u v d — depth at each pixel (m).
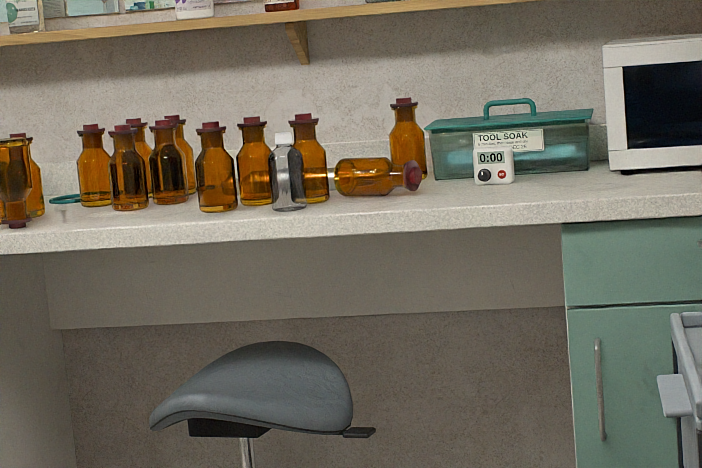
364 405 3.289
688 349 1.720
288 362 2.937
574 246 2.591
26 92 3.325
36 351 3.253
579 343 2.614
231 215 2.740
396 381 3.268
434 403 3.260
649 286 2.577
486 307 3.147
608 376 2.613
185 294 3.263
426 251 3.152
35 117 3.330
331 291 3.202
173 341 3.348
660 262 2.568
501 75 3.131
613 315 2.596
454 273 3.148
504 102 2.997
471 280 3.144
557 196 2.620
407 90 3.171
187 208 2.898
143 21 3.253
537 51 3.110
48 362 3.311
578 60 3.097
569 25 3.090
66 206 3.104
